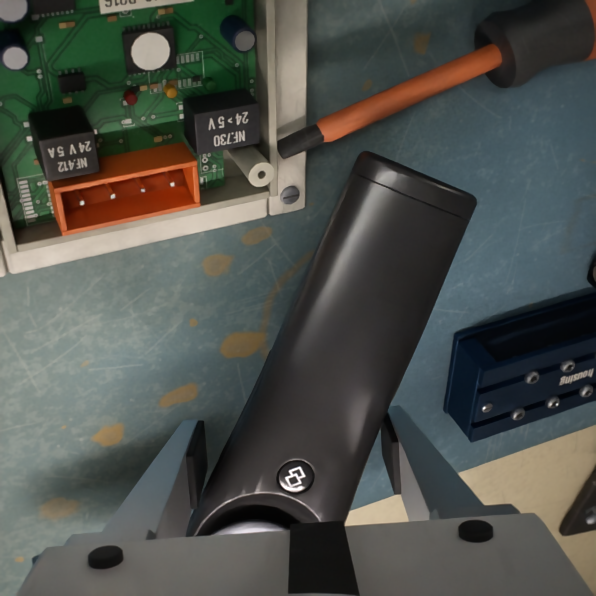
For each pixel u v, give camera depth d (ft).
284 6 0.718
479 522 0.514
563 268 1.155
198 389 1.012
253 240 0.918
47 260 0.767
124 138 0.719
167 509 0.662
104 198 0.740
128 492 1.065
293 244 0.943
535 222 1.080
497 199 1.030
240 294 0.954
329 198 0.927
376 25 0.828
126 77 0.690
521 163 1.011
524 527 0.517
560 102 0.981
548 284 1.162
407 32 0.846
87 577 0.489
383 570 0.476
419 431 0.797
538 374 1.130
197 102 0.712
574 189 1.074
